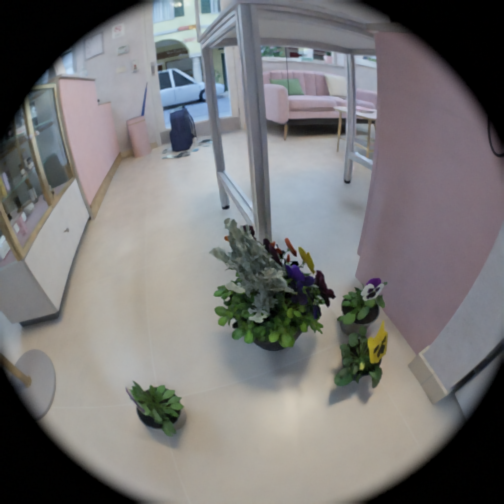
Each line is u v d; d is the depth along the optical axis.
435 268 0.501
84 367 0.644
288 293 0.665
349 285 0.867
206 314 0.822
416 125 0.425
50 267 0.773
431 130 0.388
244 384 0.623
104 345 0.722
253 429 0.517
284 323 0.529
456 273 0.430
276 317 0.544
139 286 0.939
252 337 0.529
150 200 1.526
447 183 0.401
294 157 1.918
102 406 0.542
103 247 1.172
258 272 0.529
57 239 0.880
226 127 2.808
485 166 0.279
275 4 0.354
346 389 0.575
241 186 1.543
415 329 0.606
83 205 1.268
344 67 2.628
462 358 0.378
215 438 0.499
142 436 0.486
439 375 0.457
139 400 0.476
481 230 0.335
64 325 0.779
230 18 0.435
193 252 1.078
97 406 0.539
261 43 0.836
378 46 0.393
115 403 0.558
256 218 0.759
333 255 0.997
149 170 2.012
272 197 1.402
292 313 0.547
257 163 0.641
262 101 0.538
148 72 2.051
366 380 0.584
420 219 0.520
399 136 0.495
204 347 0.723
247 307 0.576
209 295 0.886
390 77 0.423
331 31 0.600
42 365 0.600
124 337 0.752
